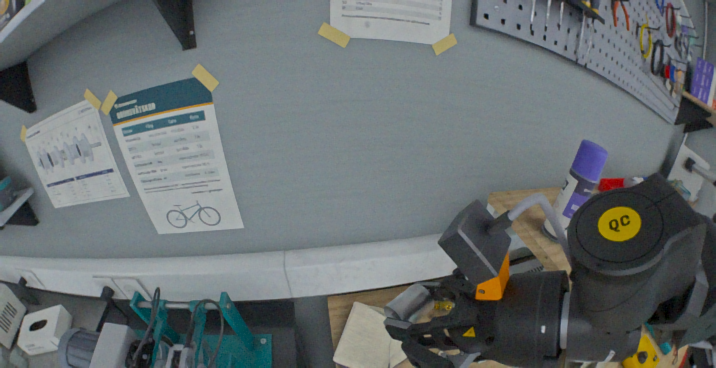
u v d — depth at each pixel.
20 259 0.375
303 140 0.397
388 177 0.467
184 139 0.354
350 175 0.451
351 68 0.340
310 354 0.908
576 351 0.098
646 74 0.347
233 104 0.341
